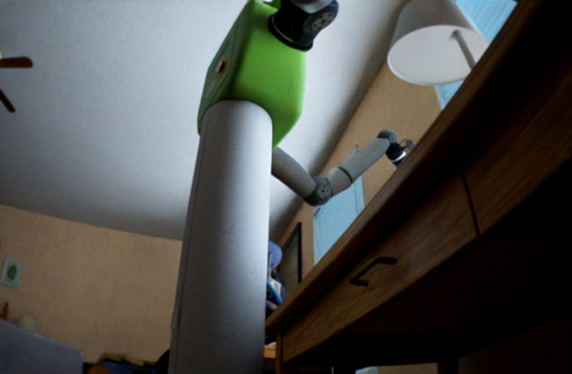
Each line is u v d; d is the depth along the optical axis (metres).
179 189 3.640
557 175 0.307
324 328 0.803
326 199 1.230
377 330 0.761
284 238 4.241
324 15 0.817
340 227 2.832
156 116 2.856
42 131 2.969
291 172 1.192
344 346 1.153
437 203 0.493
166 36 2.279
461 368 1.226
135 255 4.267
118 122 2.903
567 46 0.290
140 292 4.045
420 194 0.525
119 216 4.101
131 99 2.709
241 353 0.534
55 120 2.865
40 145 3.121
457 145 0.440
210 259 0.605
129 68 2.475
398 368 1.643
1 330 1.590
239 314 0.566
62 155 3.240
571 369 0.758
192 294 0.578
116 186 3.625
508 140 0.376
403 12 0.682
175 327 0.564
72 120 2.872
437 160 0.464
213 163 0.717
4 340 1.577
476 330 0.842
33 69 2.411
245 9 0.897
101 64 2.433
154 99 2.714
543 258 0.489
